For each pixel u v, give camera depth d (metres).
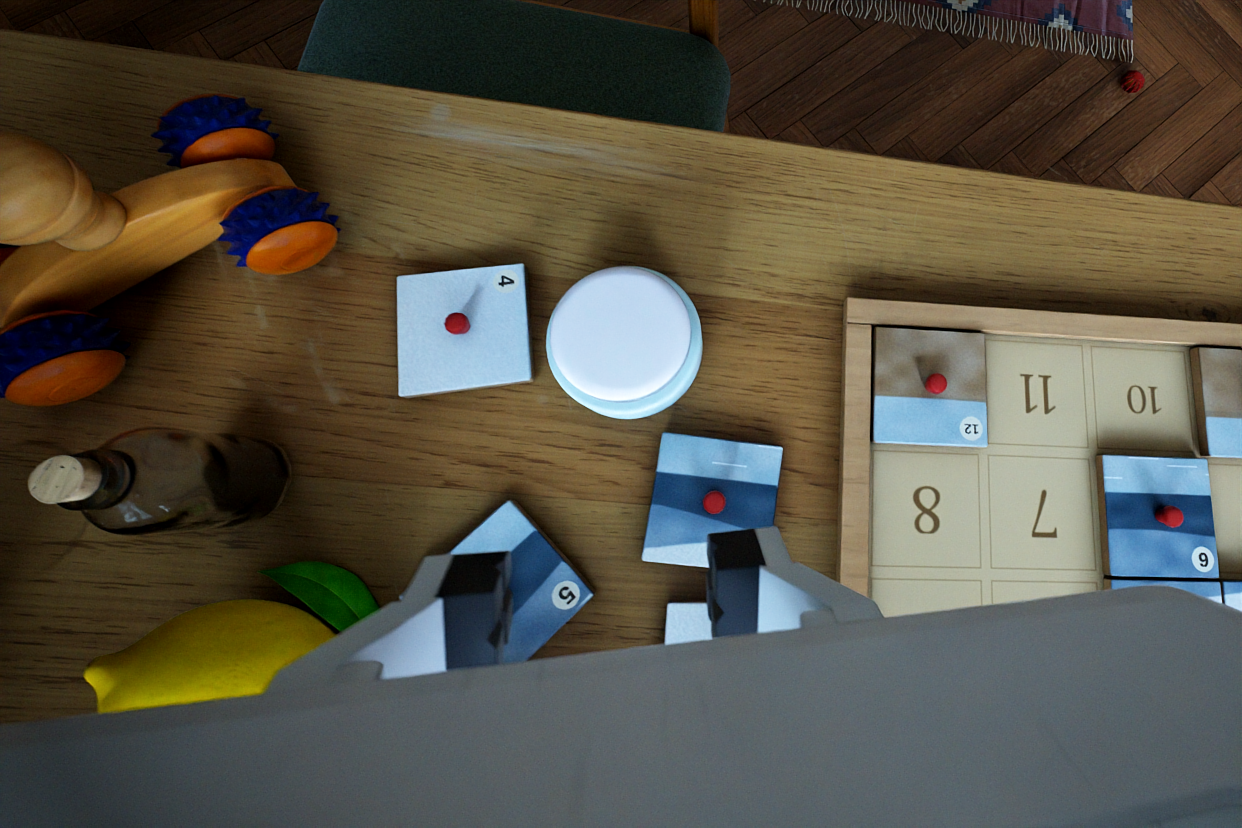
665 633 0.330
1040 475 0.377
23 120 0.356
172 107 0.327
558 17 0.729
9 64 0.362
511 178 0.384
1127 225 0.429
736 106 1.237
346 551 0.328
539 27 0.721
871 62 1.297
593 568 0.341
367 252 0.363
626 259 0.381
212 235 0.340
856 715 0.087
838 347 0.385
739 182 0.401
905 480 0.367
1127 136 1.333
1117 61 1.373
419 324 0.349
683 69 0.731
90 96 0.364
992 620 0.107
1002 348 0.392
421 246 0.368
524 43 0.713
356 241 0.364
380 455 0.340
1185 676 0.097
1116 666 0.098
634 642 0.335
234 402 0.337
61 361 0.297
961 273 0.406
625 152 0.396
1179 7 1.428
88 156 0.356
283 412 0.339
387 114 0.383
